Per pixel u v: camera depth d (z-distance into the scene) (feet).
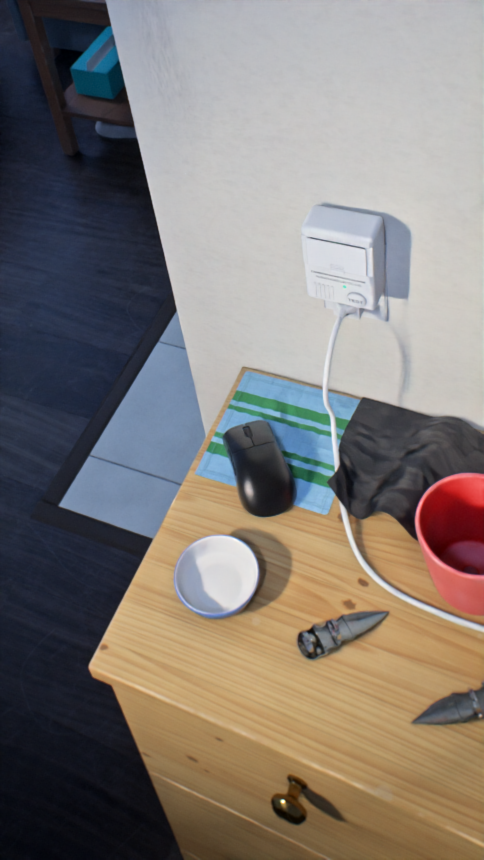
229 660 3.202
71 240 8.766
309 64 2.901
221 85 3.096
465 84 2.732
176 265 3.807
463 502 3.263
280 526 3.509
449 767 2.914
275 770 3.225
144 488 6.796
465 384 3.570
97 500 6.780
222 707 3.105
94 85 9.279
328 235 3.132
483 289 3.219
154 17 3.027
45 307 8.197
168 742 3.510
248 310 3.808
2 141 10.011
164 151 3.406
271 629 3.253
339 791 3.095
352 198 3.187
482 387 3.542
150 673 3.208
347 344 3.696
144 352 7.667
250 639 3.240
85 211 9.031
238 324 3.895
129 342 7.782
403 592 3.284
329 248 3.160
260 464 3.546
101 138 9.822
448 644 3.150
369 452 3.665
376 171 3.069
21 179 9.511
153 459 6.955
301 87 2.970
